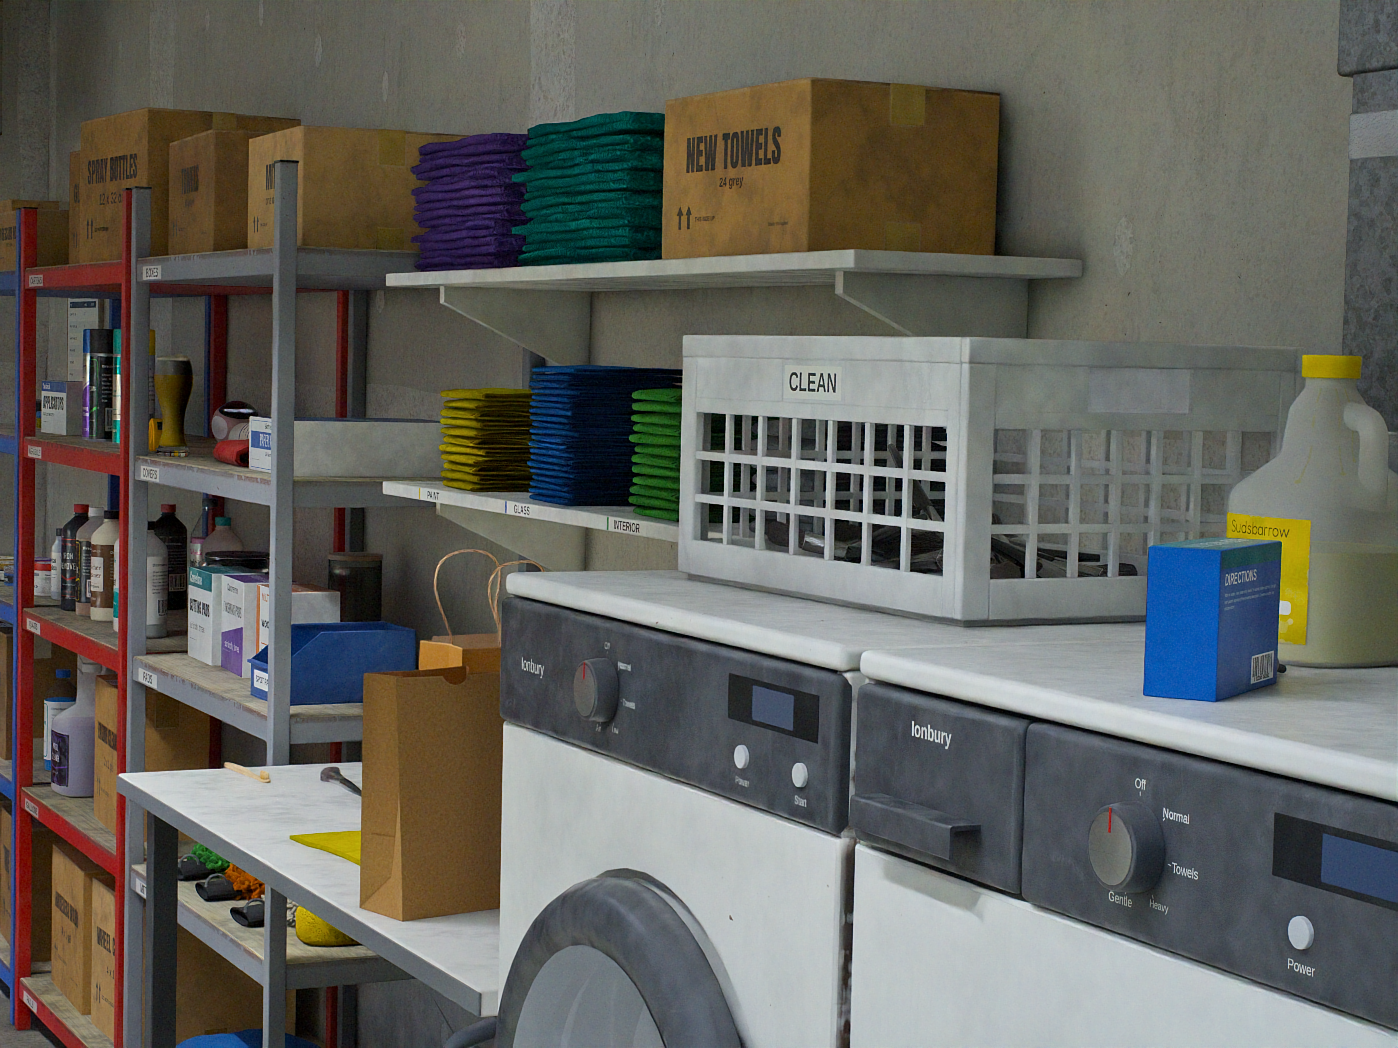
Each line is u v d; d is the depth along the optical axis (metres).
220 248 4.668
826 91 3.035
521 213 3.885
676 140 3.310
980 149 3.137
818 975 2.089
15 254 6.137
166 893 4.086
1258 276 2.751
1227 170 2.796
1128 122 2.953
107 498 6.951
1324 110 2.656
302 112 5.573
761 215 3.125
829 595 2.380
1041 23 3.105
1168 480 2.292
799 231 3.048
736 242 3.178
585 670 2.416
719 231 3.215
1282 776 1.595
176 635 5.427
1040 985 1.810
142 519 5.042
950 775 1.900
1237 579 1.773
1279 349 2.337
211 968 5.351
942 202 3.118
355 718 4.322
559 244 3.702
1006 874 1.836
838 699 2.052
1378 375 2.501
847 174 3.053
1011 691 1.836
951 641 2.100
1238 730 1.621
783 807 2.126
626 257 3.530
